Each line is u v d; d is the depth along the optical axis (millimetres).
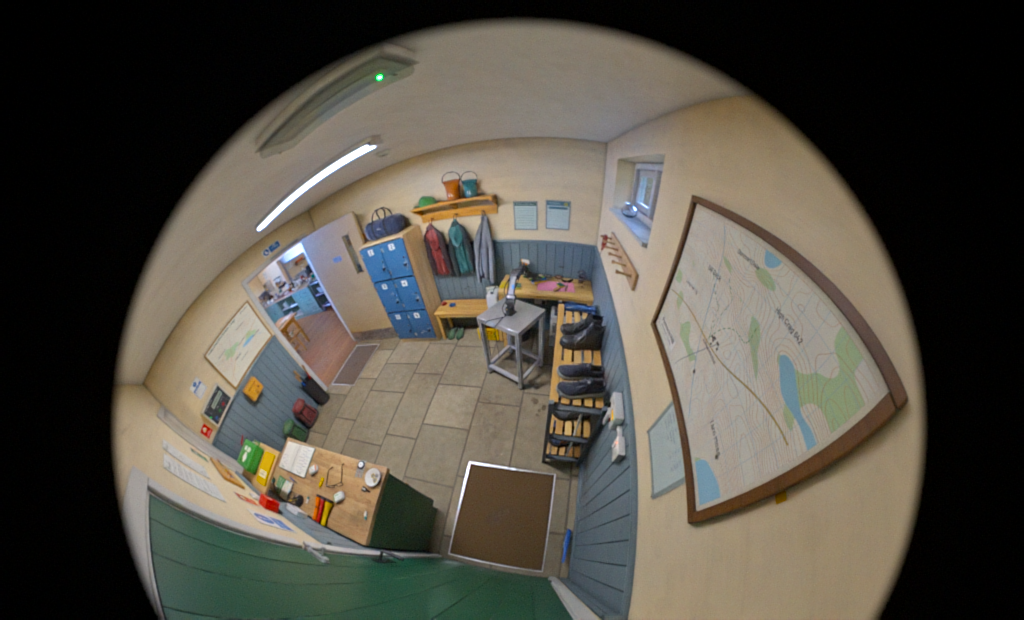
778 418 203
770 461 213
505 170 1314
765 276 185
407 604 459
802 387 153
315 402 2571
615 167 890
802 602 75
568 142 976
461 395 2548
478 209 1699
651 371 750
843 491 72
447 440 2286
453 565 1431
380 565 772
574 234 1847
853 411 64
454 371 2731
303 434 2259
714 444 369
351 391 2702
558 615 622
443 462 2174
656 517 582
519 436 2277
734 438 309
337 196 1294
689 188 305
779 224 106
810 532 111
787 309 158
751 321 249
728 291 297
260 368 1564
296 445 1282
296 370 2144
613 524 926
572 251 2019
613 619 550
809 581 80
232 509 342
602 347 1610
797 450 160
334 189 1064
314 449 1271
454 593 710
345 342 3299
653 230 614
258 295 3459
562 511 1914
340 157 353
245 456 842
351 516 1060
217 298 691
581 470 1960
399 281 2143
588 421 1706
